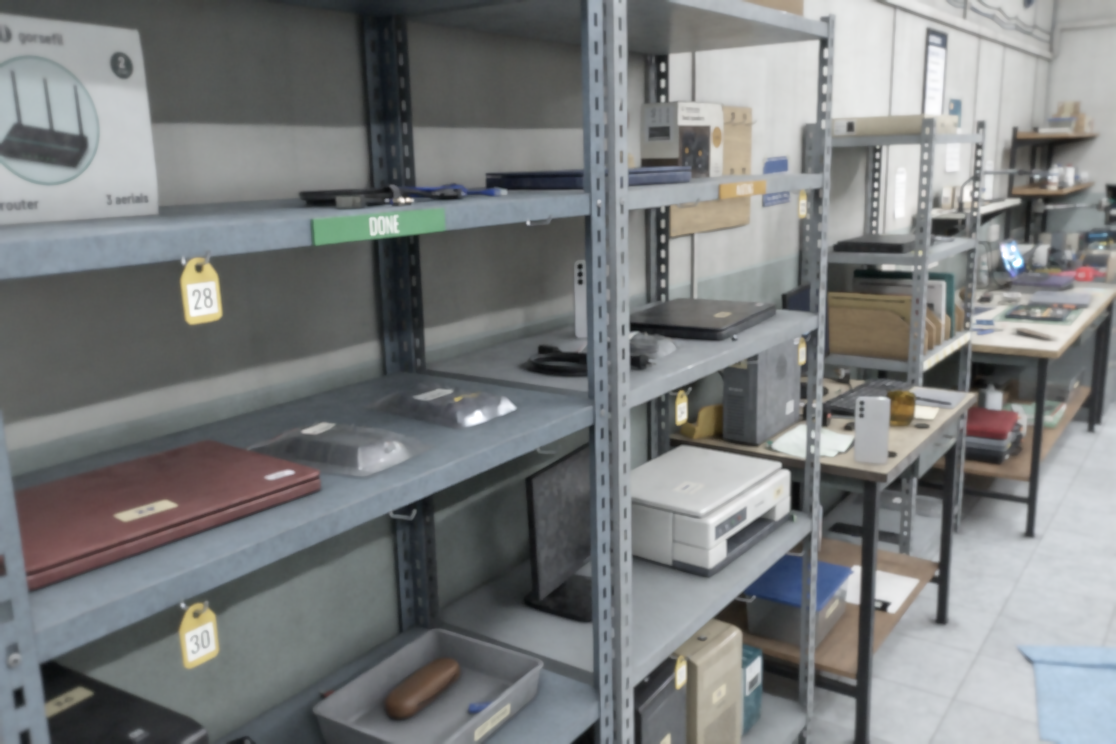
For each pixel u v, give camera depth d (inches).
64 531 37.68
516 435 52.33
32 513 39.74
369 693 62.04
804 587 95.39
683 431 104.01
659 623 72.38
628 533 63.05
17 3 46.38
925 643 118.88
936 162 181.75
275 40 58.39
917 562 123.21
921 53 166.66
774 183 76.90
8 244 29.80
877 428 92.24
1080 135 230.90
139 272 52.71
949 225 170.49
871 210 151.70
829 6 130.28
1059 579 135.55
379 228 42.06
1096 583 134.13
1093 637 119.63
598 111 55.21
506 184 66.87
